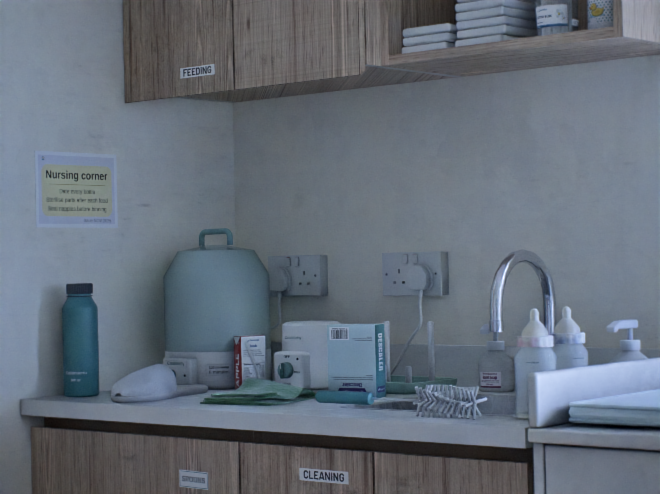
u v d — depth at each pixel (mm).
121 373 3289
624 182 2928
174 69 3215
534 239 3053
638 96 2909
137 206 3335
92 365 3106
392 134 3271
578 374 2415
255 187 3514
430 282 3169
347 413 2638
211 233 3312
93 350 3108
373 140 3302
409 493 2514
